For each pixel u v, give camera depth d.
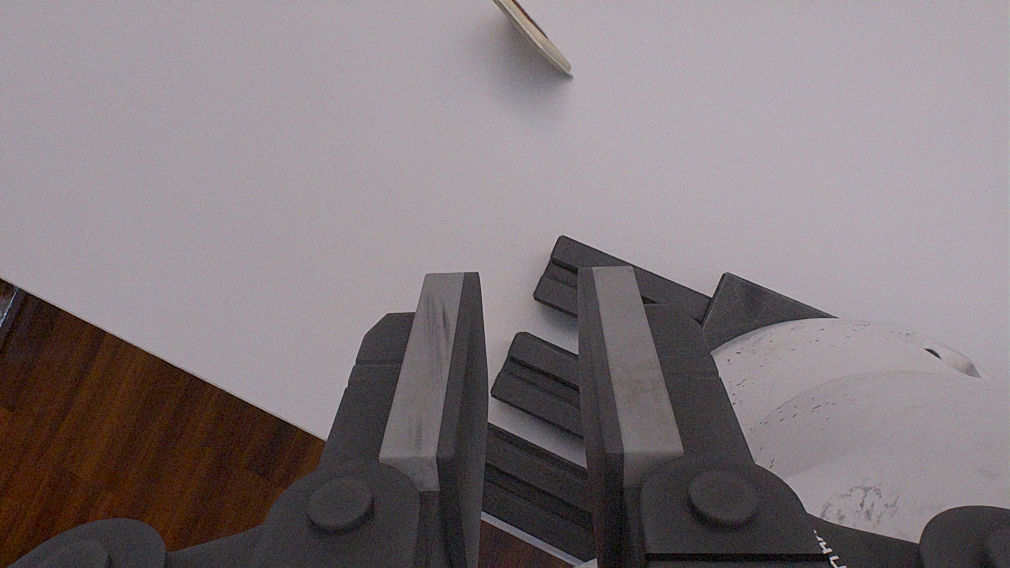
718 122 0.330
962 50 0.317
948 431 0.127
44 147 0.378
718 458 0.059
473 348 0.084
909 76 0.320
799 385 0.219
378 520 0.055
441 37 0.352
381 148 0.352
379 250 0.348
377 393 0.078
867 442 0.144
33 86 0.382
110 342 1.267
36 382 1.281
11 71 0.385
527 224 0.338
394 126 0.352
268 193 0.358
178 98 0.369
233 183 0.361
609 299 0.084
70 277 0.370
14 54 0.385
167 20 0.374
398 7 0.356
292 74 0.361
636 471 0.062
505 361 0.311
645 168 0.333
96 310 0.366
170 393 1.244
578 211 0.336
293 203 0.356
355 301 0.347
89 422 1.261
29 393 1.282
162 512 1.228
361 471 0.060
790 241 0.321
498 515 0.299
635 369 0.072
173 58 0.372
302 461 1.201
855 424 0.159
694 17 0.335
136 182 0.369
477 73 0.348
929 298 0.311
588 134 0.338
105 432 1.255
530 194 0.339
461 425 0.069
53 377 1.277
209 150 0.365
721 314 0.288
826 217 0.320
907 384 0.174
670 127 0.333
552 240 0.336
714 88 0.331
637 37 0.338
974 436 0.119
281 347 0.351
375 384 0.080
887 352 0.229
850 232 0.318
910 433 0.135
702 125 0.331
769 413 0.215
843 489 0.126
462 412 0.070
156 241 0.365
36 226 0.375
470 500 0.074
